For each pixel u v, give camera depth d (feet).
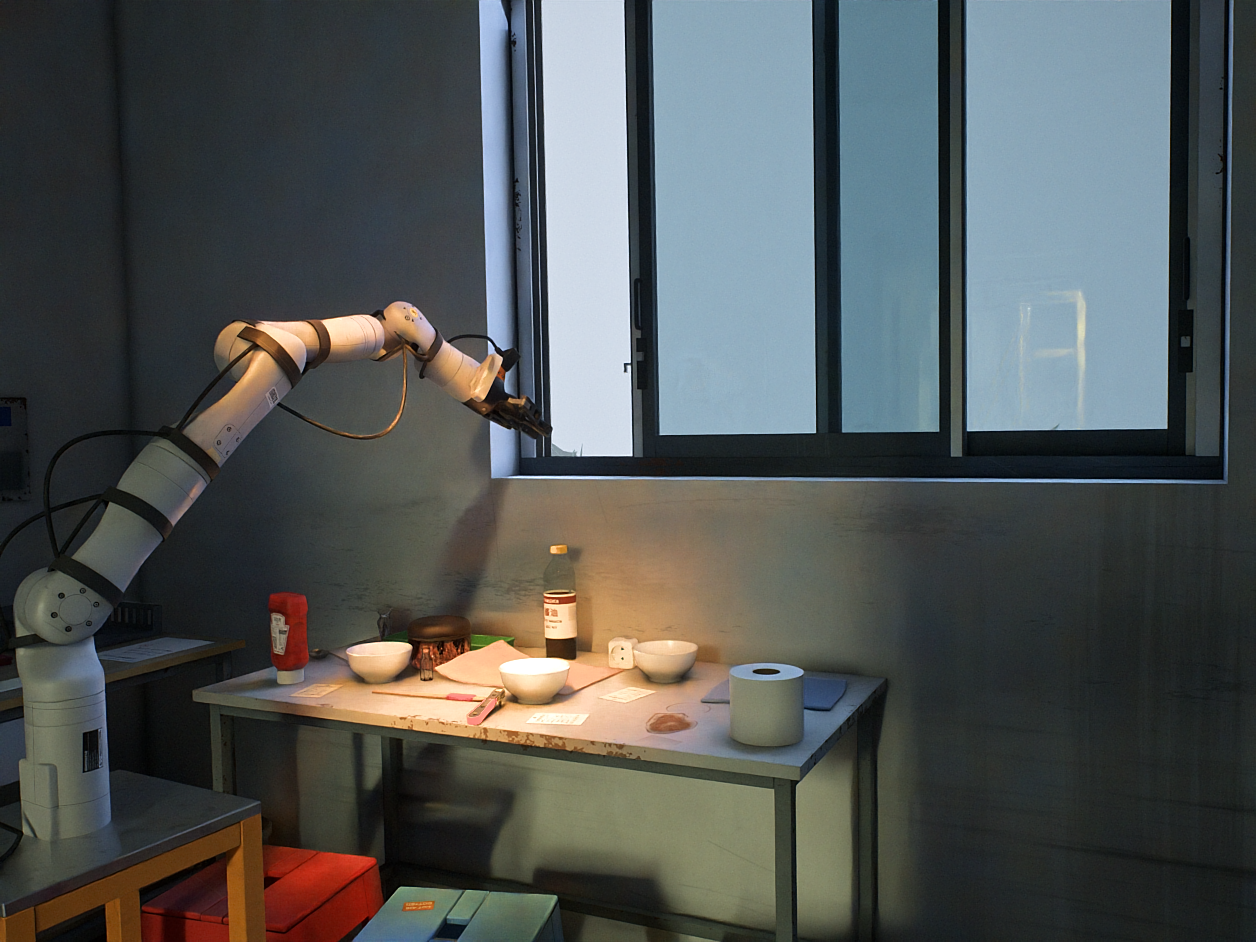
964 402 6.648
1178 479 6.115
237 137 8.524
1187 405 6.228
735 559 6.922
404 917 5.468
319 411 8.326
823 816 6.768
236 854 4.714
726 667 6.834
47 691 4.344
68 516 8.679
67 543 4.383
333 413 8.268
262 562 8.669
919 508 6.402
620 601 7.297
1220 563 5.739
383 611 8.171
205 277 8.757
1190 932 5.905
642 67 7.440
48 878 3.996
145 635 7.825
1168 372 6.264
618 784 7.385
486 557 7.742
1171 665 5.869
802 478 6.910
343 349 5.444
